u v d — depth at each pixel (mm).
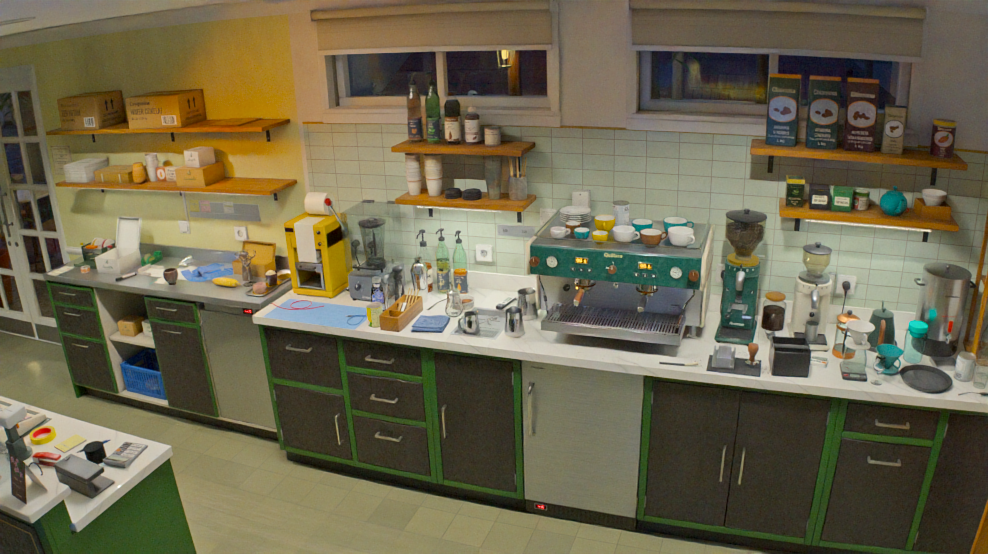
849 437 2921
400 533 3544
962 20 2750
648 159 3437
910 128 2975
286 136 4068
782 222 3322
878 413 2842
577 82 3426
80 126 4266
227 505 3758
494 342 3367
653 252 3088
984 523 2258
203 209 4450
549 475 3498
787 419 2989
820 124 2983
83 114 4222
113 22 4162
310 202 3882
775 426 3018
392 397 3651
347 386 3727
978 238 3024
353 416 3784
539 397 3363
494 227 3829
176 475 4006
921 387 2785
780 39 3023
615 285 3236
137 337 4505
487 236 3861
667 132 3363
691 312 3249
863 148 2952
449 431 3604
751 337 3230
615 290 3337
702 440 3157
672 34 3173
